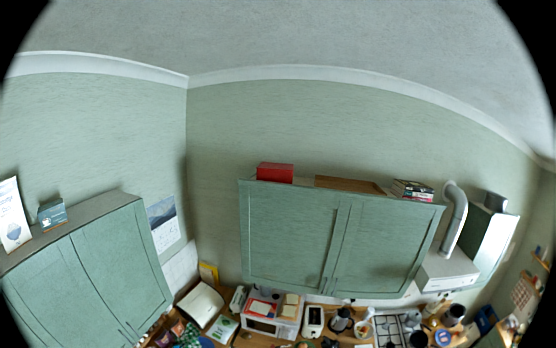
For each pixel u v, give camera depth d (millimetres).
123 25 299
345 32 486
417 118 868
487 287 868
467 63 288
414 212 751
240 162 1272
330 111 1025
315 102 1032
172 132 1178
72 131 438
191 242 1557
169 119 1117
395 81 808
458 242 907
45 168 315
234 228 1448
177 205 1347
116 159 748
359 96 947
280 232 987
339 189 858
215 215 1463
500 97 284
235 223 1431
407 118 892
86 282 352
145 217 701
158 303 755
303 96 1039
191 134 1313
